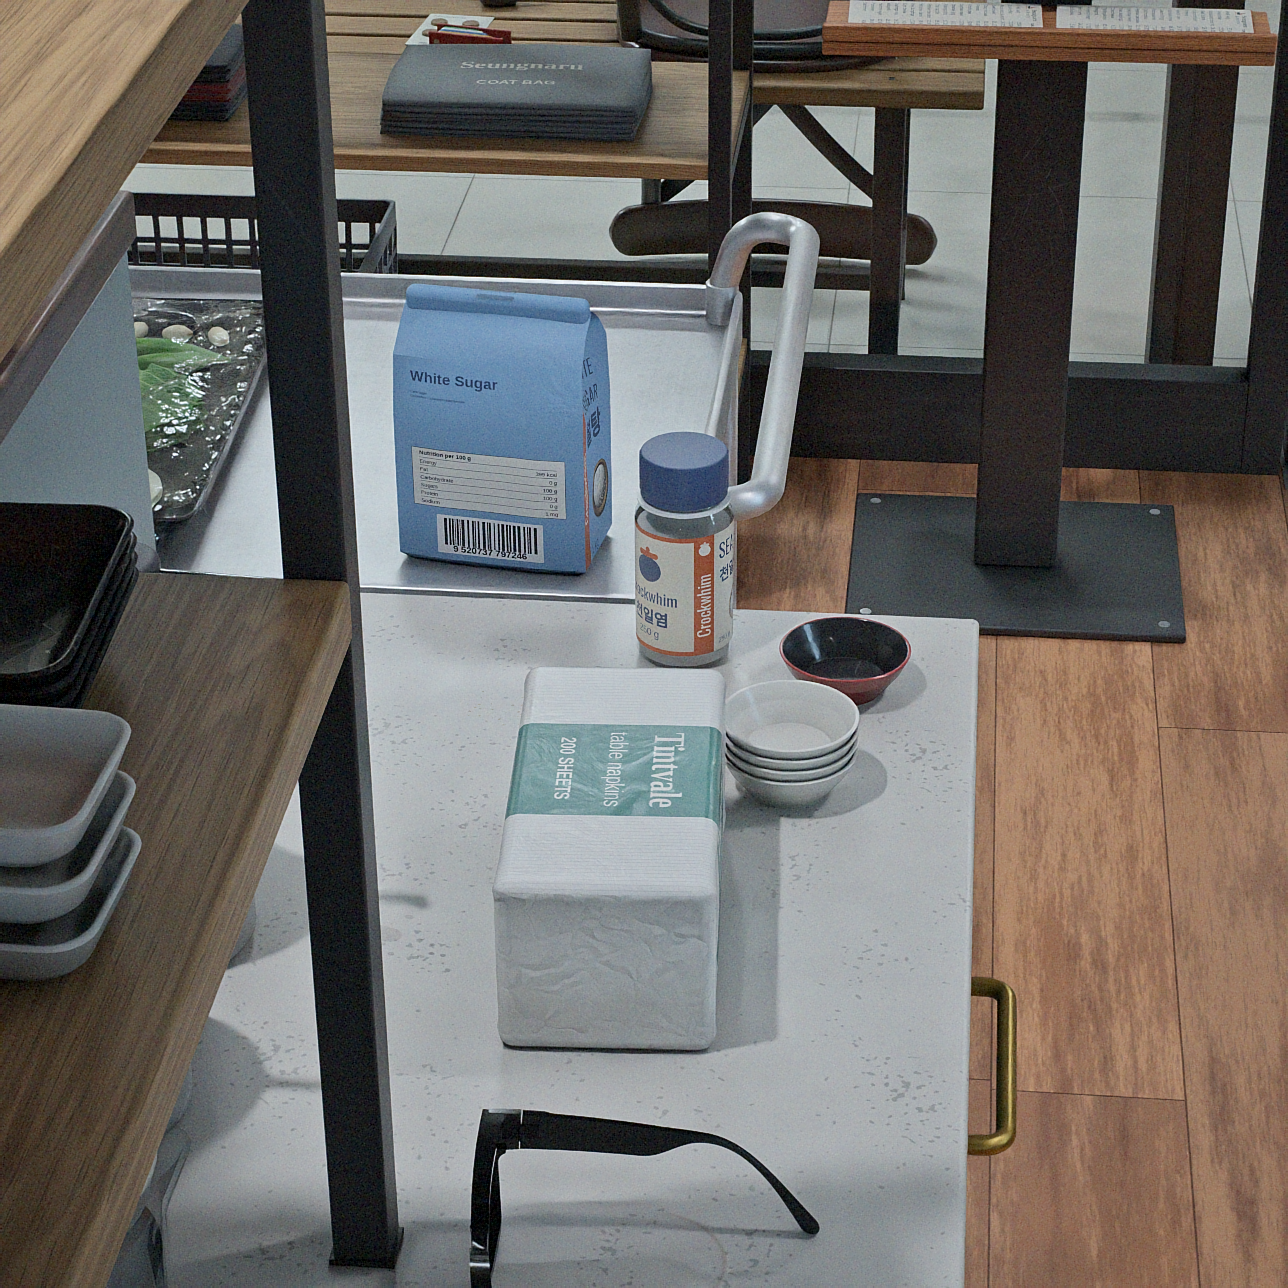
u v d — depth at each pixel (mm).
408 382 1958
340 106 3618
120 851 984
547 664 1800
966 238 4719
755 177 4949
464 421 1957
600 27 4202
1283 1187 2776
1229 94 3905
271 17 1071
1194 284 4034
